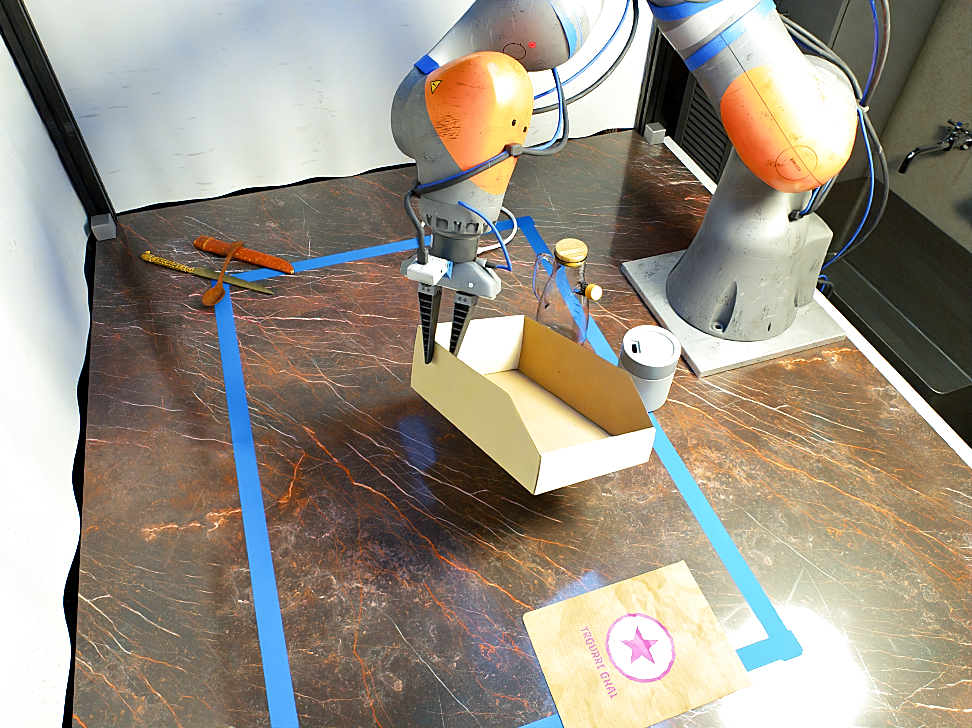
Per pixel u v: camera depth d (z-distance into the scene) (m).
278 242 1.453
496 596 0.951
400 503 1.045
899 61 2.050
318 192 1.576
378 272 1.395
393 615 0.930
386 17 1.408
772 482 1.080
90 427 1.128
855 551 1.004
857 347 1.279
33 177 1.205
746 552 1.001
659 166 1.672
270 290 1.354
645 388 1.112
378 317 1.309
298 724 0.839
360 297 1.345
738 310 1.227
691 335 1.266
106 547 0.988
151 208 3.057
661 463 1.101
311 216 1.515
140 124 1.404
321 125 1.525
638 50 1.642
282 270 1.383
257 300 1.335
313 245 1.449
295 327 1.288
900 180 2.229
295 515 1.028
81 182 1.391
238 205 1.538
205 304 1.299
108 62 1.307
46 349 1.083
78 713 0.842
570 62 1.609
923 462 1.110
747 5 0.935
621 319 1.317
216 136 1.473
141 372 1.208
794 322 1.293
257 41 1.363
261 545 0.995
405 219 1.514
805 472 1.094
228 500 1.043
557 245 1.121
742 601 0.952
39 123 1.288
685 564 0.984
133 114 1.387
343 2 1.364
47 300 1.115
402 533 1.011
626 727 0.841
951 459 1.115
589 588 0.960
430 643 0.907
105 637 0.904
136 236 1.459
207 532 1.007
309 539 1.002
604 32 1.581
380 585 0.958
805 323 1.292
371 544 0.999
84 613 0.924
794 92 0.951
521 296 1.355
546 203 1.562
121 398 1.169
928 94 2.066
